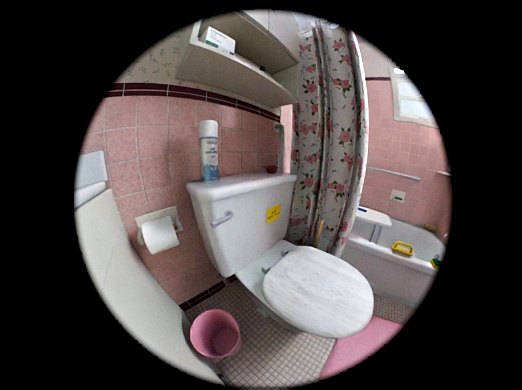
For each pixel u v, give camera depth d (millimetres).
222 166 504
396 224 796
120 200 233
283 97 472
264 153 673
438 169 425
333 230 720
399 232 771
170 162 341
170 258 401
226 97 406
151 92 207
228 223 354
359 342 269
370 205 1039
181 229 350
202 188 293
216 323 395
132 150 233
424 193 578
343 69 376
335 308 252
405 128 584
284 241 670
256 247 506
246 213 401
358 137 440
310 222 759
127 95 156
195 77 269
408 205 724
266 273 450
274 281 377
